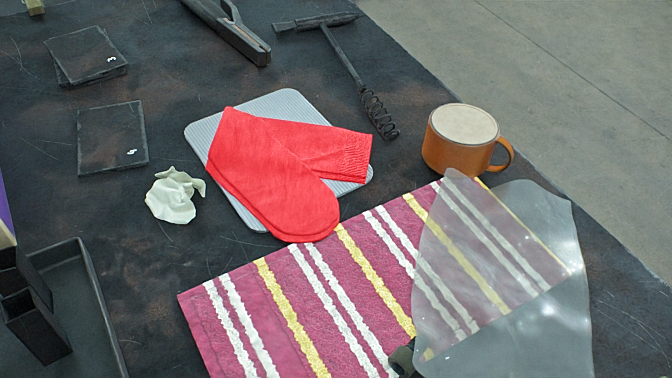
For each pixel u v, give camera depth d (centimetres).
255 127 66.0
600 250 56.7
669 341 50.0
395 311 50.7
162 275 53.0
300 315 50.1
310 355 47.5
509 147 60.1
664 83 210.2
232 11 81.3
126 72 74.2
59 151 64.0
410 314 50.5
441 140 59.7
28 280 45.1
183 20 83.9
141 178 61.5
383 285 52.6
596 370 47.9
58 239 55.5
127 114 68.0
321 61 77.8
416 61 78.5
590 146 184.7
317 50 79.6
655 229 161.1
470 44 224.2
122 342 48.2
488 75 210.1
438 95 73.4
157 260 54.2
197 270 53.5
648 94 205.2
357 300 51.4
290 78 74.9
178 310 50.5
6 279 43.9
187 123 68.0
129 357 47.3
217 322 49.4
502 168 62.0
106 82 73.0
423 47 221.7
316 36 82.1
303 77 75.1
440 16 238.3
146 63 76.1
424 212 58.9
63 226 56.6
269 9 86.9
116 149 63.8
